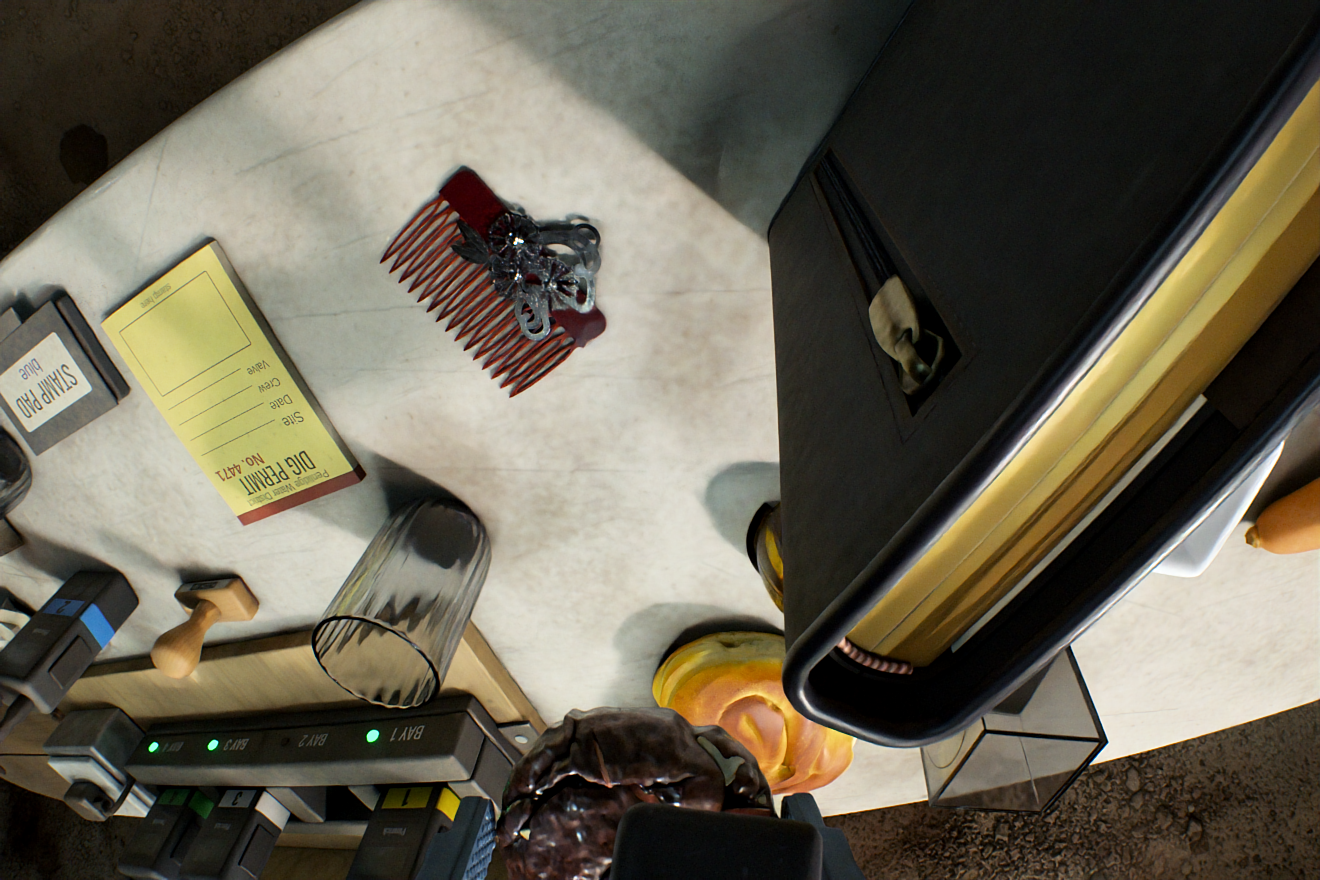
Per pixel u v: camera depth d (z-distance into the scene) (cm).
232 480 38.1
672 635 42.5
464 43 25.6
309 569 42.4
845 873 19.0
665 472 36.1
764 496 36.5
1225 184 5.8
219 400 35.1
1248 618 39.0
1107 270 7.1
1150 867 80.0
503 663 45.3
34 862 153.8
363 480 38.0
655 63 25.8
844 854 20.0
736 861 7.4
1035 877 83.8
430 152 28.2
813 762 41.5
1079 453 9.1
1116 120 7.9
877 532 9.4
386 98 26.9
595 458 36.0
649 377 33.3
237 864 41.9
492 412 35.0
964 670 11.0
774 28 24.7
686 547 38.7
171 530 42.0
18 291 32.8
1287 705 43.6
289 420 35.4
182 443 36.9
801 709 10.3
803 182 26.5
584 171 28.3
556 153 28.0
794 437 14.2
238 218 30.1
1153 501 8.8
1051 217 8.6
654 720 23.2
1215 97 6.2
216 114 27.3
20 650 37.6
